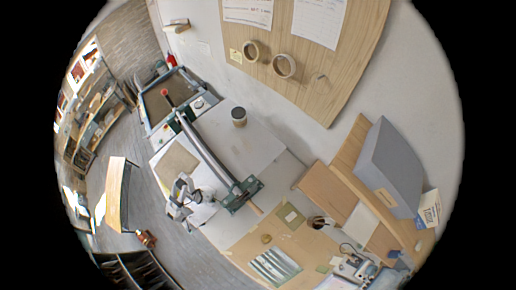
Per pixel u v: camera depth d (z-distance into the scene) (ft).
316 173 2.146
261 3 0.948
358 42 0.668
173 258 3.579
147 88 4.175
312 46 1.037
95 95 4.291
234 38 1.703
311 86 1.415
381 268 1.212
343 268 1.598
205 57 2.982
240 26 1.431
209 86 4.225
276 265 1.830
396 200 0.565
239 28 1.473
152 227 4.169
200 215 1.813
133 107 7.433
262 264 1.847
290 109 2.081
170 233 4.203
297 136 2.416
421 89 0.415
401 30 0.280
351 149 0.957
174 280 2.840
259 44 1.454
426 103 0.417
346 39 0.733
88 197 3.534
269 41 1.352
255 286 3.258
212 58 2.751
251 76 2.233
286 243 2.066
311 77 1.327
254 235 2.154
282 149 2.353
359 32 0.593
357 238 1.506
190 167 2.171
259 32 1.332
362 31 0.565
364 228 1.582
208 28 1.982
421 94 0.436
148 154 5.940
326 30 0.800
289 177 2.692
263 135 2.475
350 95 1.141
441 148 0.337
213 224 2.225
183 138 2.436
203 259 3.811
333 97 1.277
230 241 2.079
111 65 4.481
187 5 1.690
